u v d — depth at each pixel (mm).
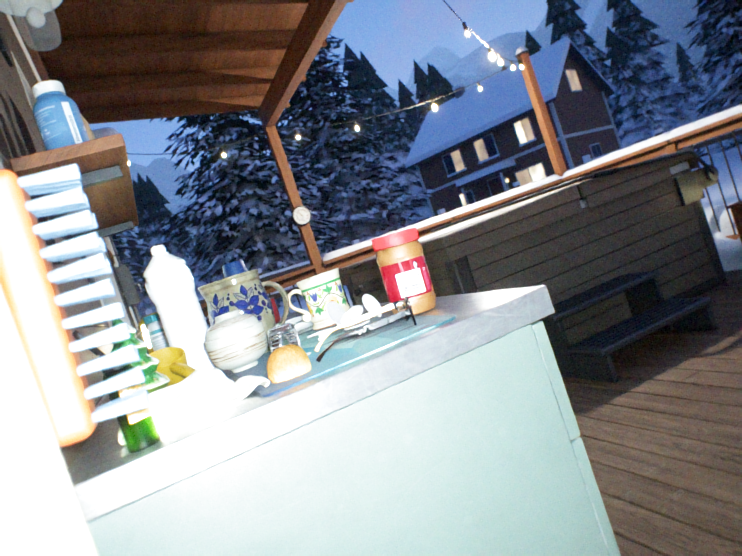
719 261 4020
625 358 3200
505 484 705
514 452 713
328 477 633
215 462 595
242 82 4562
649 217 3842
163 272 1059
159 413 697
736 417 2137
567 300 3423
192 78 4434
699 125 4653
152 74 4338
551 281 3542
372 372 659
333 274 1148
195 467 588
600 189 3688
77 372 455
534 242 3523
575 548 730
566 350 3120
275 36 4039
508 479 707
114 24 3546
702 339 3072
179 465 583
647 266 3803
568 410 745
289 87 4342
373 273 4406
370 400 656
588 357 3005
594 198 3665
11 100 1458
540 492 720
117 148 1114
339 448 640
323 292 1136
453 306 846
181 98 4936
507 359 720
